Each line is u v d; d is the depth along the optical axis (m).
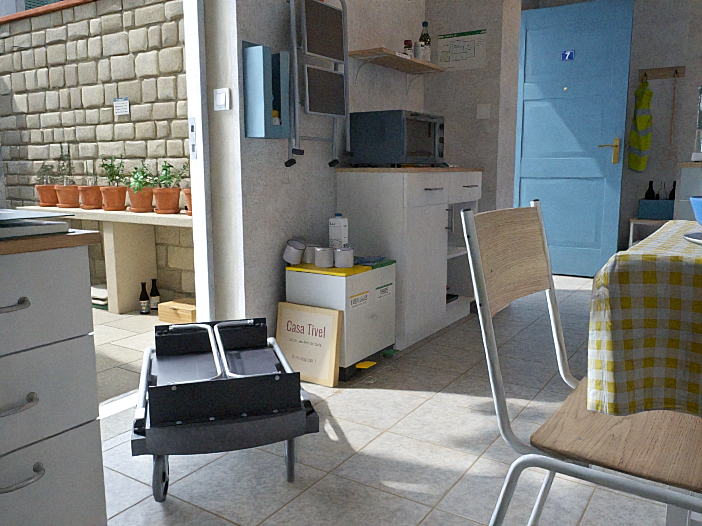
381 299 2.665
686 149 2.927
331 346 2.413
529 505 1.573
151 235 3.784
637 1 4.963
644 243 0.997
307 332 2.478
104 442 1.940
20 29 4.332
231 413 1.628
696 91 2.872
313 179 2.782
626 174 5.180
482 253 1.014
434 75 3.591
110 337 3.141
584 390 1.175
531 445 0.952
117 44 3.774
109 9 3.770
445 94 3.568
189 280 3.692
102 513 1.341
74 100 4.092
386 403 2.255
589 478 0.879
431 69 3.325
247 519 1.513
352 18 2.940
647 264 0.838
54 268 1.199
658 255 0.837
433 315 3.070
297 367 2.505
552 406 2.224
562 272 4.869
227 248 2.472
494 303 1.038
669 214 4.752
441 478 1.711
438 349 2.923
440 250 3.076
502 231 1.135
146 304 3.621
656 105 4.986
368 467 1.775
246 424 1.590
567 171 4.744
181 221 3.175
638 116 4.898
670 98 4.925
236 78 2.324
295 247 2.644
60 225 1.208
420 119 2.840
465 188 3.285
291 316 2.524
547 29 4.685
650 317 0.854
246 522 1.500
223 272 2.503
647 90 4.890
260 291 2.535
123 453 1.865
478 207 3.548
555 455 0.934
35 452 1.197
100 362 2.738
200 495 1.624
